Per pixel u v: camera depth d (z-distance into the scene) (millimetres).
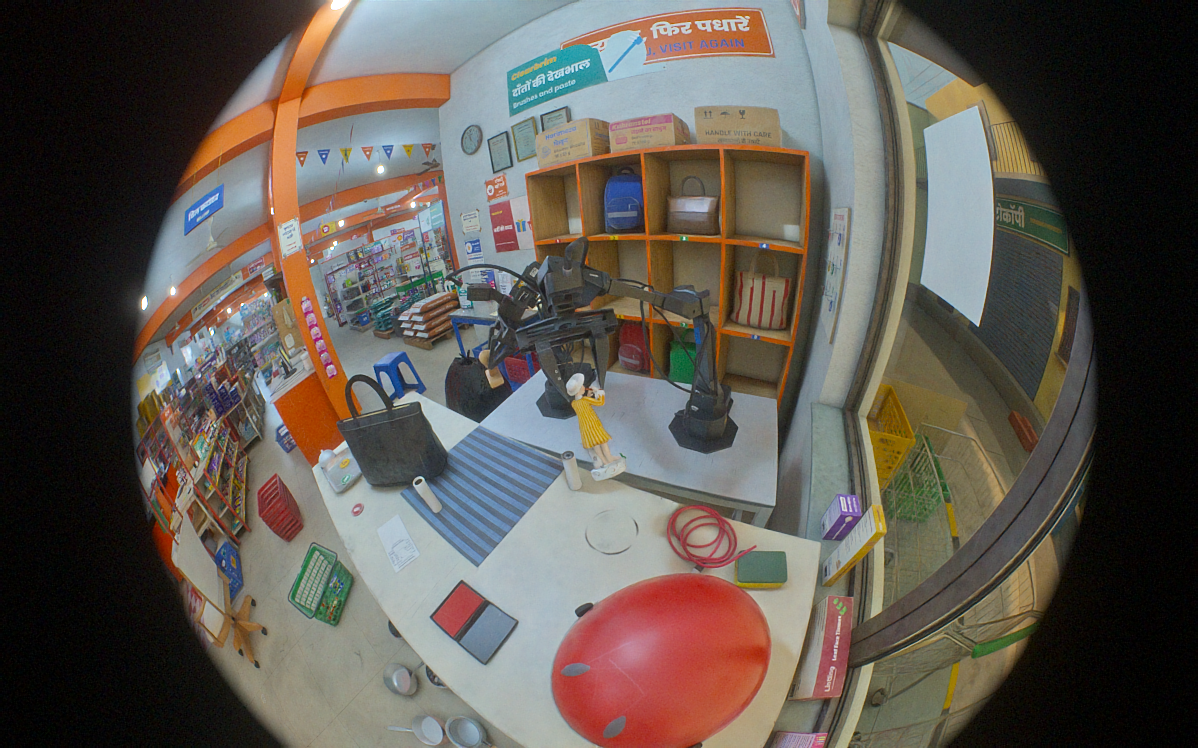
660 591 270
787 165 1126
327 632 758
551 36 1059
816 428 907
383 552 507
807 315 1530
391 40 545
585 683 191
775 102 929
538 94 1425
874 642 249
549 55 1182
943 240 293
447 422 919
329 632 765
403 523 583
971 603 96
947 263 295
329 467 721
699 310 618
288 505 1225
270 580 831
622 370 2130
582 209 1487
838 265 833
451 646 358
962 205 189
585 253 422
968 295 238
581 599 455
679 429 909
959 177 163
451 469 737
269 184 1071
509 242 2306
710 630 212
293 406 1538
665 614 234
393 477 654
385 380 3231
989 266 160
